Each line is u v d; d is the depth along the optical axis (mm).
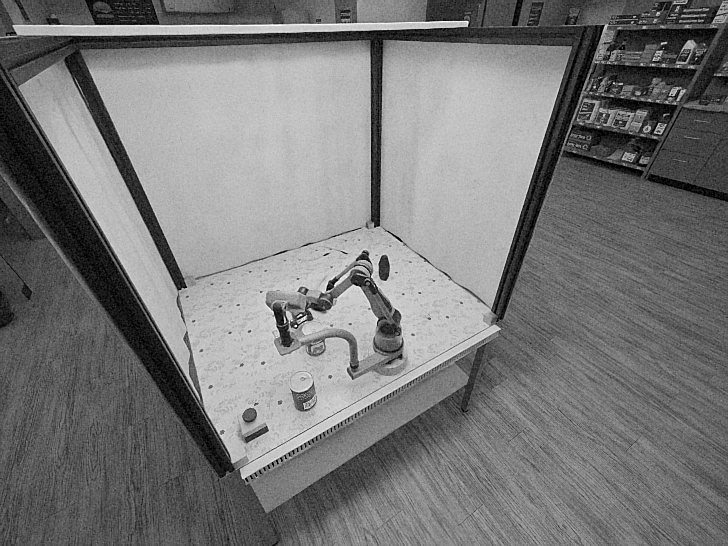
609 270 2762
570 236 3206
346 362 1194
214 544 1347
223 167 1414
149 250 1216
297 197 1672
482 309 1404
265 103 1372
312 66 1389
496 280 1332
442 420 1741
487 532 1362
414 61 1344
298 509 1435
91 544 1359
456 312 1392
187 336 2245
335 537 1356
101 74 1080
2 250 3157
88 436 1711
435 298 1465
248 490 1019
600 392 1862
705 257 2889
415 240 1728
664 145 3976
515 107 1037
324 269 1653
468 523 1387
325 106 1506
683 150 3850
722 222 3369
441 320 1356
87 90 1046
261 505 1170
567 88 854
